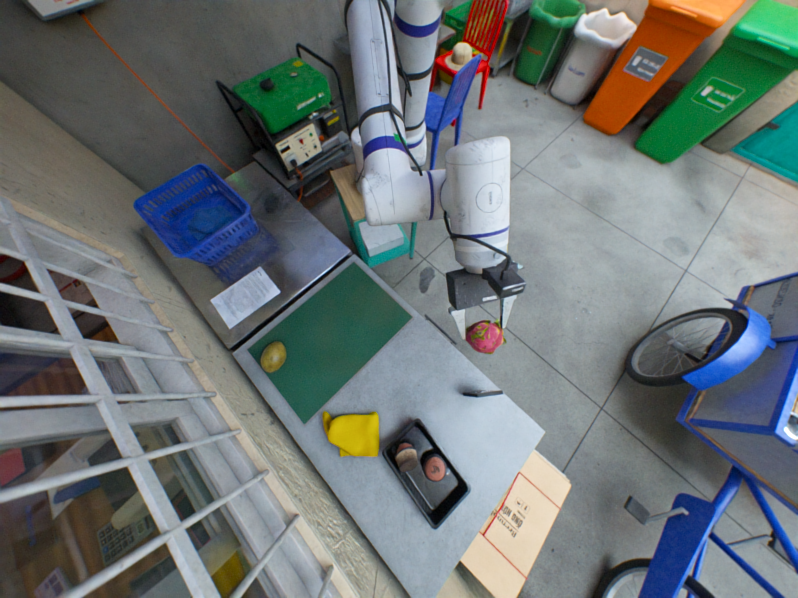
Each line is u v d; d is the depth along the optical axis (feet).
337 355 2.699
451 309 1.625
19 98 3.539
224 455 1.853
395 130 1.588
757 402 3.221
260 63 5.404
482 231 1.288
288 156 5.478
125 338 2.175
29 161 2.440
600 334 5.652
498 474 2.313
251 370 2.644
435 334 2.808
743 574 4.133
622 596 3.741
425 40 2.210
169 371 2.075
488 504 2.228
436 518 2.114
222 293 2.971
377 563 2.085
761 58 5.310
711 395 3.749
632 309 5.887
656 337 5.321
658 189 7.314
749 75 5.573
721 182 7.441
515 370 5.337
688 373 3.910
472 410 2.516
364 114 1.606
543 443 4.825
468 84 5.945
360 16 1.639
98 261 2.177
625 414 5.032
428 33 2.164
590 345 5.555
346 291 2.985
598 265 6.330
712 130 6.522
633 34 6.373
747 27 5.184
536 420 4.976
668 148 7.345
